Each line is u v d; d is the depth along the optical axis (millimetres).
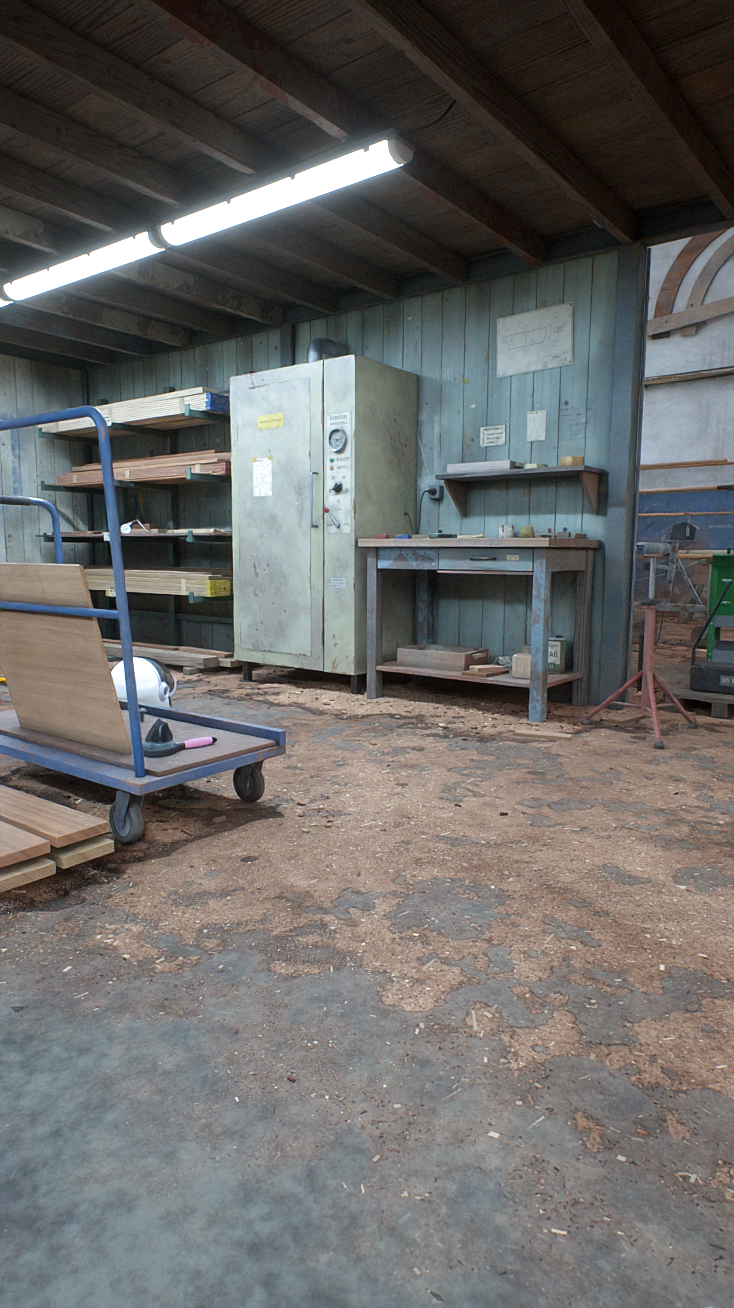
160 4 2123
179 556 5876
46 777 2736
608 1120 1110
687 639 7303
